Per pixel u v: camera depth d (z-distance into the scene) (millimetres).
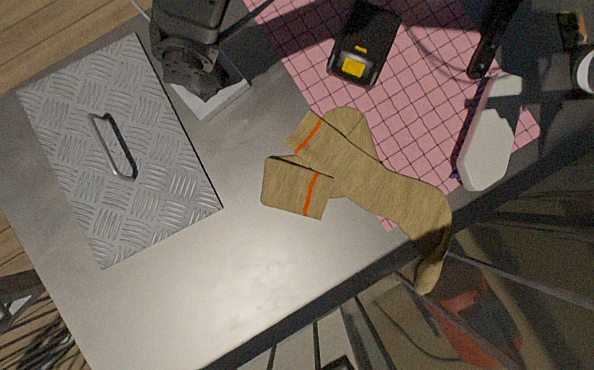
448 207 378
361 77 370
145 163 395
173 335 391
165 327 392
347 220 397
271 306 392
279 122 402
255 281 394
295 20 406
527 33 406
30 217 398
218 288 393
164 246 396
